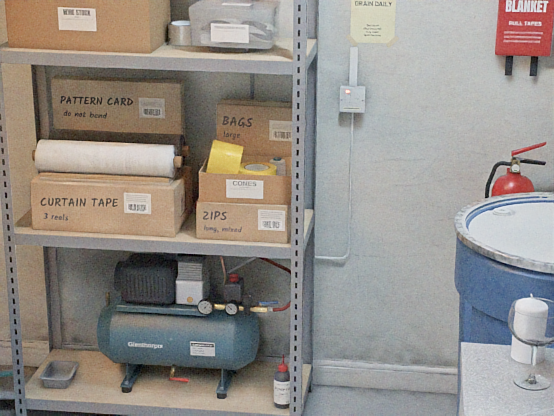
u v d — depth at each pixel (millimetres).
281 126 3852
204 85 4000
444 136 3950
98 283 4298
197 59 3527
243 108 3852
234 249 3714
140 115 3941
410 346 4219
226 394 3994
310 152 3989
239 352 3921
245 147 3895
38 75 4026
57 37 3602
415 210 4049
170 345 3933
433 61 3872
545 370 2446
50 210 3793
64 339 4392
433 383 4245
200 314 3920
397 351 4232
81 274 4295
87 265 4280
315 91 3918
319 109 3975
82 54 3569
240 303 4003
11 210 3767
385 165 4010
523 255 2915
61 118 3980
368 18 3851
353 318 4212
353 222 4093
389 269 4133
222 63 3521
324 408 4134
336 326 4231
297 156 3583
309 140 3976
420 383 4252
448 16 3818
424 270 4117
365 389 4275
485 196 3888
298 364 3815
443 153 3970
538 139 3912
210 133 4054
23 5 3585
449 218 4042
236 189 3686
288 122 3843
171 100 3908
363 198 4059
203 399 3984
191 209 3987
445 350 4206
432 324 4180
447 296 4137
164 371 4184
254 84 3976
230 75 3977
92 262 4274
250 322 3948
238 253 3717
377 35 3866
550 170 3941
